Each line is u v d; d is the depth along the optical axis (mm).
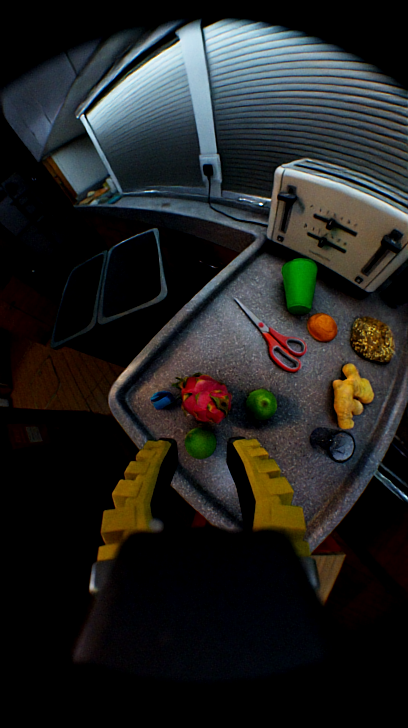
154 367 333
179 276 1029
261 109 169
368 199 135
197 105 207
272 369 288
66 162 794
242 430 263
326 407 245
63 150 692
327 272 302
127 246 654
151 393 316
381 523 376
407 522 274
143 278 861
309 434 237
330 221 201
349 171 167
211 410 195
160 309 515
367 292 257
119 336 651
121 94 205
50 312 1622
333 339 281
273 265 367
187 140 334
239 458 77
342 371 258
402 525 283
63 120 293
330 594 433
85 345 576
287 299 295
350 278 266
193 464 258
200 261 656
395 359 235
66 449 836
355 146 136
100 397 1355
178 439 277
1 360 1796
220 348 320
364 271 229
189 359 325
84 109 262
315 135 166
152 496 51
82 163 897
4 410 621
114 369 1421
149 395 315
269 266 368
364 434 212
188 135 315
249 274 369
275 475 62
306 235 270
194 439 222
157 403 272
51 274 2545
